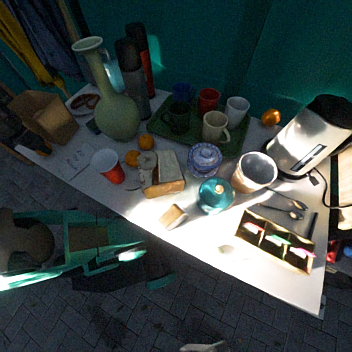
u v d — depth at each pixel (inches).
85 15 26.06
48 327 33.49
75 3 24.36
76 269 28.46
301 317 33.11
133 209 17.02
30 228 12.20
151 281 32.43
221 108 23.55
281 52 19.40
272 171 14.43
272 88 23.64
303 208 16.19
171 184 15.39
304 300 12.40
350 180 15.15
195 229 15.82
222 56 23.36
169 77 30.19
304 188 17.45
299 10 15.25
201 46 23.49
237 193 17.49
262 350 30.69
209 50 23.55
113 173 15.74
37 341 32.02
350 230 13.69
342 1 12.95
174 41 23.77
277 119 20.14
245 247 14.70
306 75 19.65
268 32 18.68
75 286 32.56
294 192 17.27
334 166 30.04
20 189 52.26
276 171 13.80
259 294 36.13
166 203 17.23
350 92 18.73
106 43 30.87
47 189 51.91
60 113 19.35
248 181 13.55
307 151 13.87
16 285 10.55
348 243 22.31
